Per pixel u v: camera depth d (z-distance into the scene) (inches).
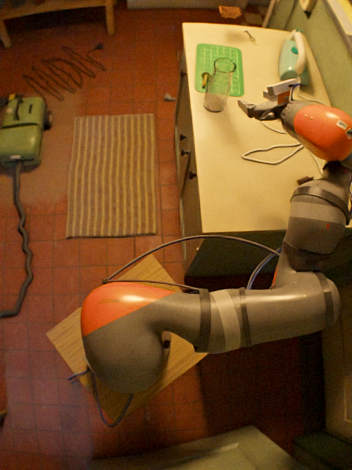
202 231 40.34
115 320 25.83
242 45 49.35
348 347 60.45
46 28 89.26
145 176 77.62
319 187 28.50
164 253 73.71
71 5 76.87
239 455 50.63
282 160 43.65
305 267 30.87
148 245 73.83
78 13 92.05
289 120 31.16
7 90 81.58
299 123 29.97
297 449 61.36
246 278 73.96
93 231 72.92
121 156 78.53
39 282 69.26
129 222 74.31
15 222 72.15
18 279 68.89
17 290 68.23
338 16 35.92
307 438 62.58
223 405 66.13
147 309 26.71
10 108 70.42
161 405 65.02
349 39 34.73
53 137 78.69
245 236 42.98
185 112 58.74
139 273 44.37
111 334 25.38
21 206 71.84
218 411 65.68
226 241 44.71
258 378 68.32
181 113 65.06
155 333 27.04
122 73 85.80
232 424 65.11
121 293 27.29
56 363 65.10
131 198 76.02
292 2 54.04
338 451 51.32
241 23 96.36
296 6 52.84
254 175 42.84
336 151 27.56
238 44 49.32
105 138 79.39
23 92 81.73
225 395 66.76
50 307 68.13
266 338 27.62
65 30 89.37
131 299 26.96
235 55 48.34
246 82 47.05
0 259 69.56
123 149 79.09
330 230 27.96
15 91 81.65
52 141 78.37
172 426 63.96
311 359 70.06
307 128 29.08
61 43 87.65
